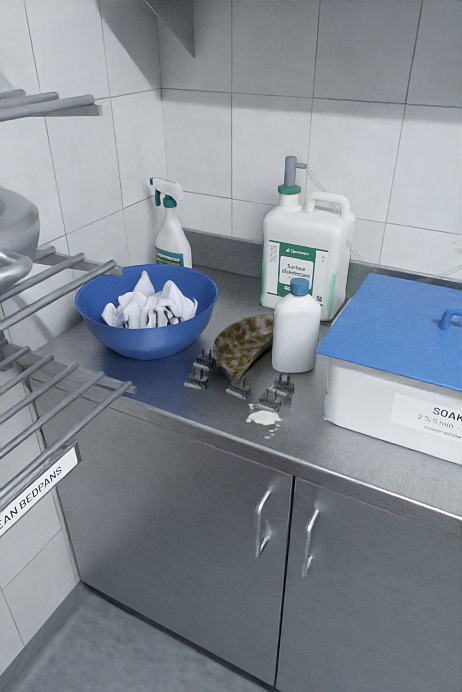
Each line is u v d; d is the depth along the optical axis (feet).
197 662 4.660
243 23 3.687
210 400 3.141
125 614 5.033
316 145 3.860
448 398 2.499
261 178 4.192
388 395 2.656
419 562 2.696
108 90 3.697
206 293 3.806
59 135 3.403
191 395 3.182
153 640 4.824
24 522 4.051
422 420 2.635
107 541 4.235
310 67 3.621
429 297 3.182
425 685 3.176
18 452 3.799
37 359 3.177
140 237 4.473
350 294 4.255
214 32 3.811
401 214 3.813
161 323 3.427
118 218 4.148
